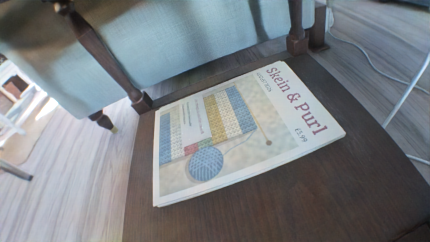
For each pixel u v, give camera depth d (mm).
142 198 265
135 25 398
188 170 257
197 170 252
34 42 345
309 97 274
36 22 314
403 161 178
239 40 487
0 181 815
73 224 447
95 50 287
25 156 855
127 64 469
